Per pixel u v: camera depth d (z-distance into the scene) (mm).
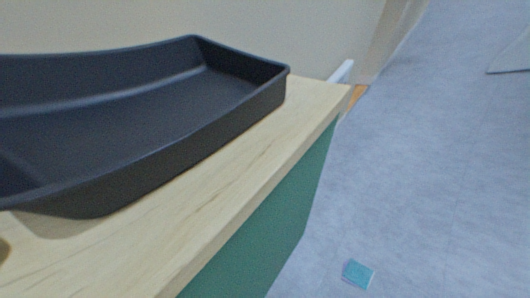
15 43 238
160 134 199
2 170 147
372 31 1225
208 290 175
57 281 113
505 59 1792
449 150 1373
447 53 2232
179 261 114
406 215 1073
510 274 876
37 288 112
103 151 181
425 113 1676
